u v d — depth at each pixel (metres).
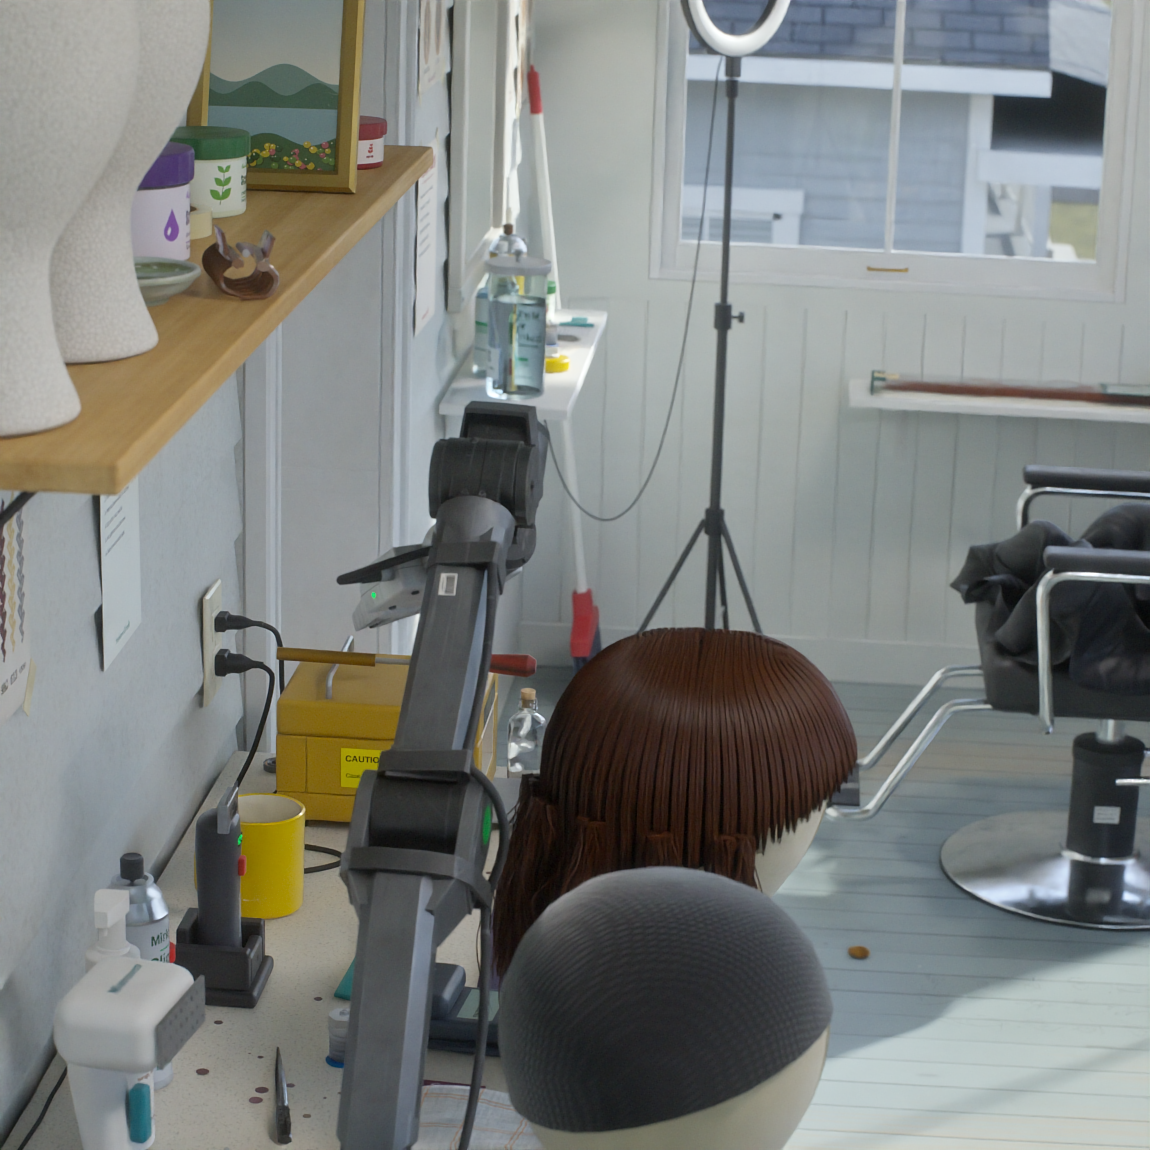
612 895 1.636
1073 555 4.780
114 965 1.895
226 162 2.326
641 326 6.105
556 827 2.060
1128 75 5.900
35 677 2.259
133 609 2.585
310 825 2.882
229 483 3.029
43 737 2.309
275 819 2.695
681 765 1.994
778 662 2.036
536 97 5.781
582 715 2.037
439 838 1.886
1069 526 6.152
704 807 2.010
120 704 2.592
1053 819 5.442
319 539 4.099
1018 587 5.143
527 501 2.040
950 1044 4.543
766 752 2.004
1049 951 4.905
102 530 2.453
